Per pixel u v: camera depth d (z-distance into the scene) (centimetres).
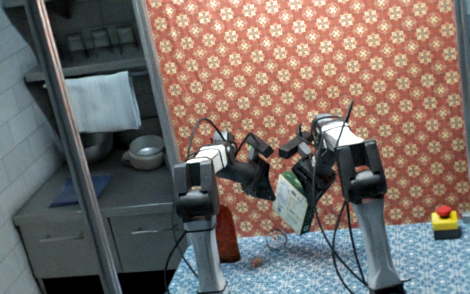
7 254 269.4
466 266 202.4
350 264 214.4
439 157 220.3
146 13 219.9
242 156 231.8
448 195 224.0
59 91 162.7
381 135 221.2
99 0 305.8
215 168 189.1
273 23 215.2
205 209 175.4
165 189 270.9
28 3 156.8
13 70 286.2
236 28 217.7
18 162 282.9
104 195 276.5
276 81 221.2
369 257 172.7
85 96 281.1
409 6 206.6
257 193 212.3
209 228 176.8
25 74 290.2
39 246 278.4
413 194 225.9
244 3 214.6
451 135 217.3
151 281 312.1
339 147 171.0
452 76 211.2
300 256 223.9
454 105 214.0
